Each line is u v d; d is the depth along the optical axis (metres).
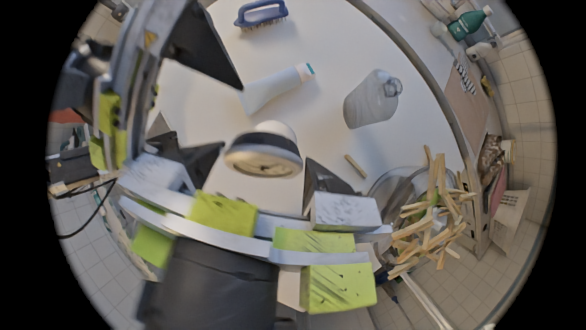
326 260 0.053
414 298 0.771
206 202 0.050
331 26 0.322
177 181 0.068
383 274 1.233
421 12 0.331
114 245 0.394
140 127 0.073
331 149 0.353
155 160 0.067
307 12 0.314
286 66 0.331
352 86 0.341
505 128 0.373
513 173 0.389
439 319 0.106
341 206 0.078
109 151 0.056
